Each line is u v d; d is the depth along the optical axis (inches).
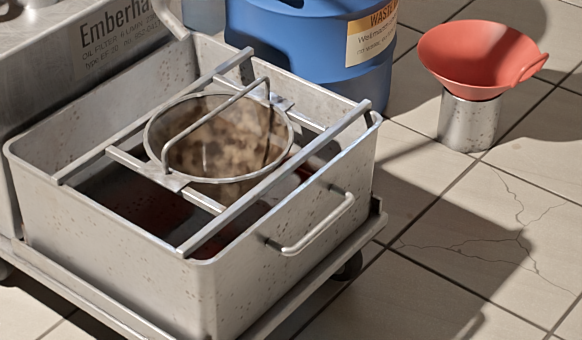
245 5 74.78
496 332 65.92
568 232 72.81
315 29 73.60
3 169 59.57
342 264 62.86
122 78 63.43
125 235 54.36
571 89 85.41
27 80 58.18
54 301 67.51
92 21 60.28
